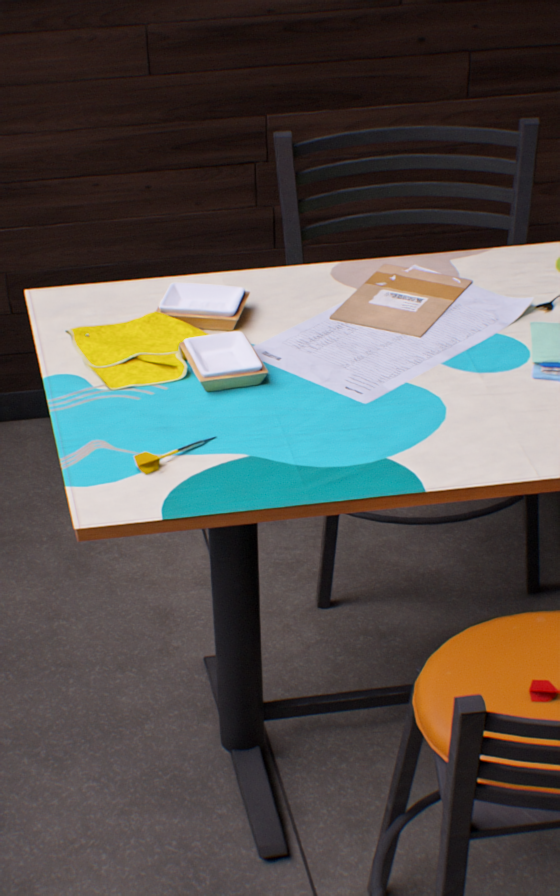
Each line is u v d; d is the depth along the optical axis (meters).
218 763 3.387
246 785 3.273
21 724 3.480
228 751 3.413
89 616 3.743
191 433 2.627
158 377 2.750
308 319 2.889
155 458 2.554
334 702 3.317
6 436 4.293
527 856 3.188
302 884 3.141
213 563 3.002
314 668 3.603
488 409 2.670
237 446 2.598
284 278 3.001
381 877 2.805
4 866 3.184
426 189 3.566
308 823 3.259
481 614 3.734
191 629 3.706
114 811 3.289
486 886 3.133
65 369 2.775
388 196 3.571
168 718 3.489
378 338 2.838
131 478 2.536
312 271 3.020
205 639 3.679
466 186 3.551
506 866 3.170
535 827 2.403
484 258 3.049
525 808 2.420
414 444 2.597
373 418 2.654
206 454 2.583
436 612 3.741
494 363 2.775
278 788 3.332
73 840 3.232
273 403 2.690
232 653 3.141
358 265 3.035
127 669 3.607
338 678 3.577
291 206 3.487
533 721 2.128
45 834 3.245
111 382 2.740
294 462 2.564
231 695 3.224
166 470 2.551
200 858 3.194
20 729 3.469
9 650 3.659
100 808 3.296
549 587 3.803
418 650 3.644
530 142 3.462
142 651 3.651
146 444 2.605
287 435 2.620
